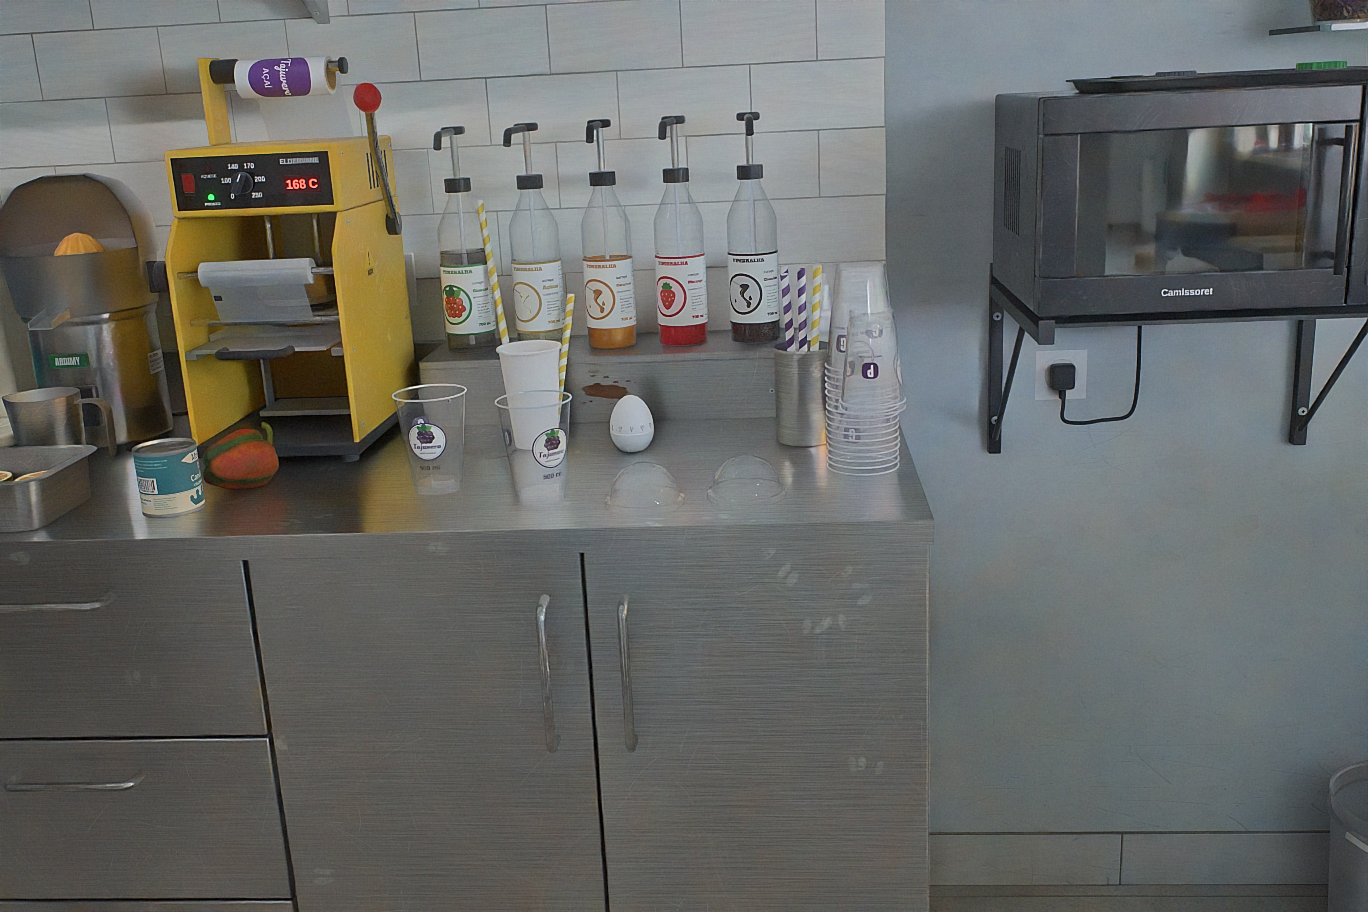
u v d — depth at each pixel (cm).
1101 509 212.8
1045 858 229.8
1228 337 203.9
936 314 206.1
